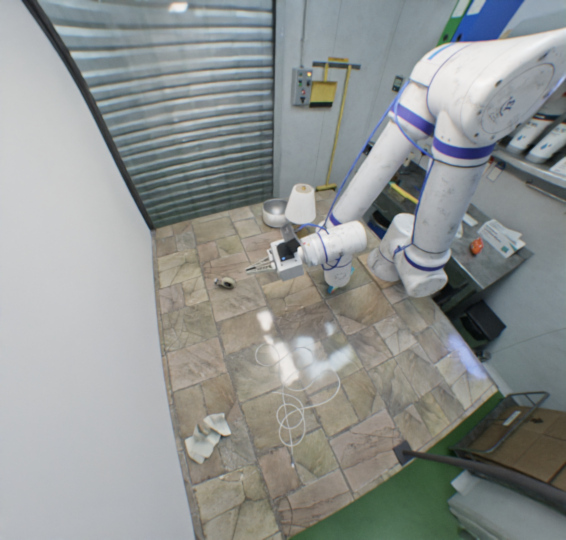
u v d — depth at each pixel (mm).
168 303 930
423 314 923
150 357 694
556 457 869
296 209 1003
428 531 990
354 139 2143
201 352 810
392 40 1412
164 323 874
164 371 760
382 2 1247
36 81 416
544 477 818
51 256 359
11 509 195
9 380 223
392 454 611
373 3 1235
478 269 1054
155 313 889
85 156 578
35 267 312
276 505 534
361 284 1015
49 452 239
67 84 541
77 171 517
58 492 234
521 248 1120
